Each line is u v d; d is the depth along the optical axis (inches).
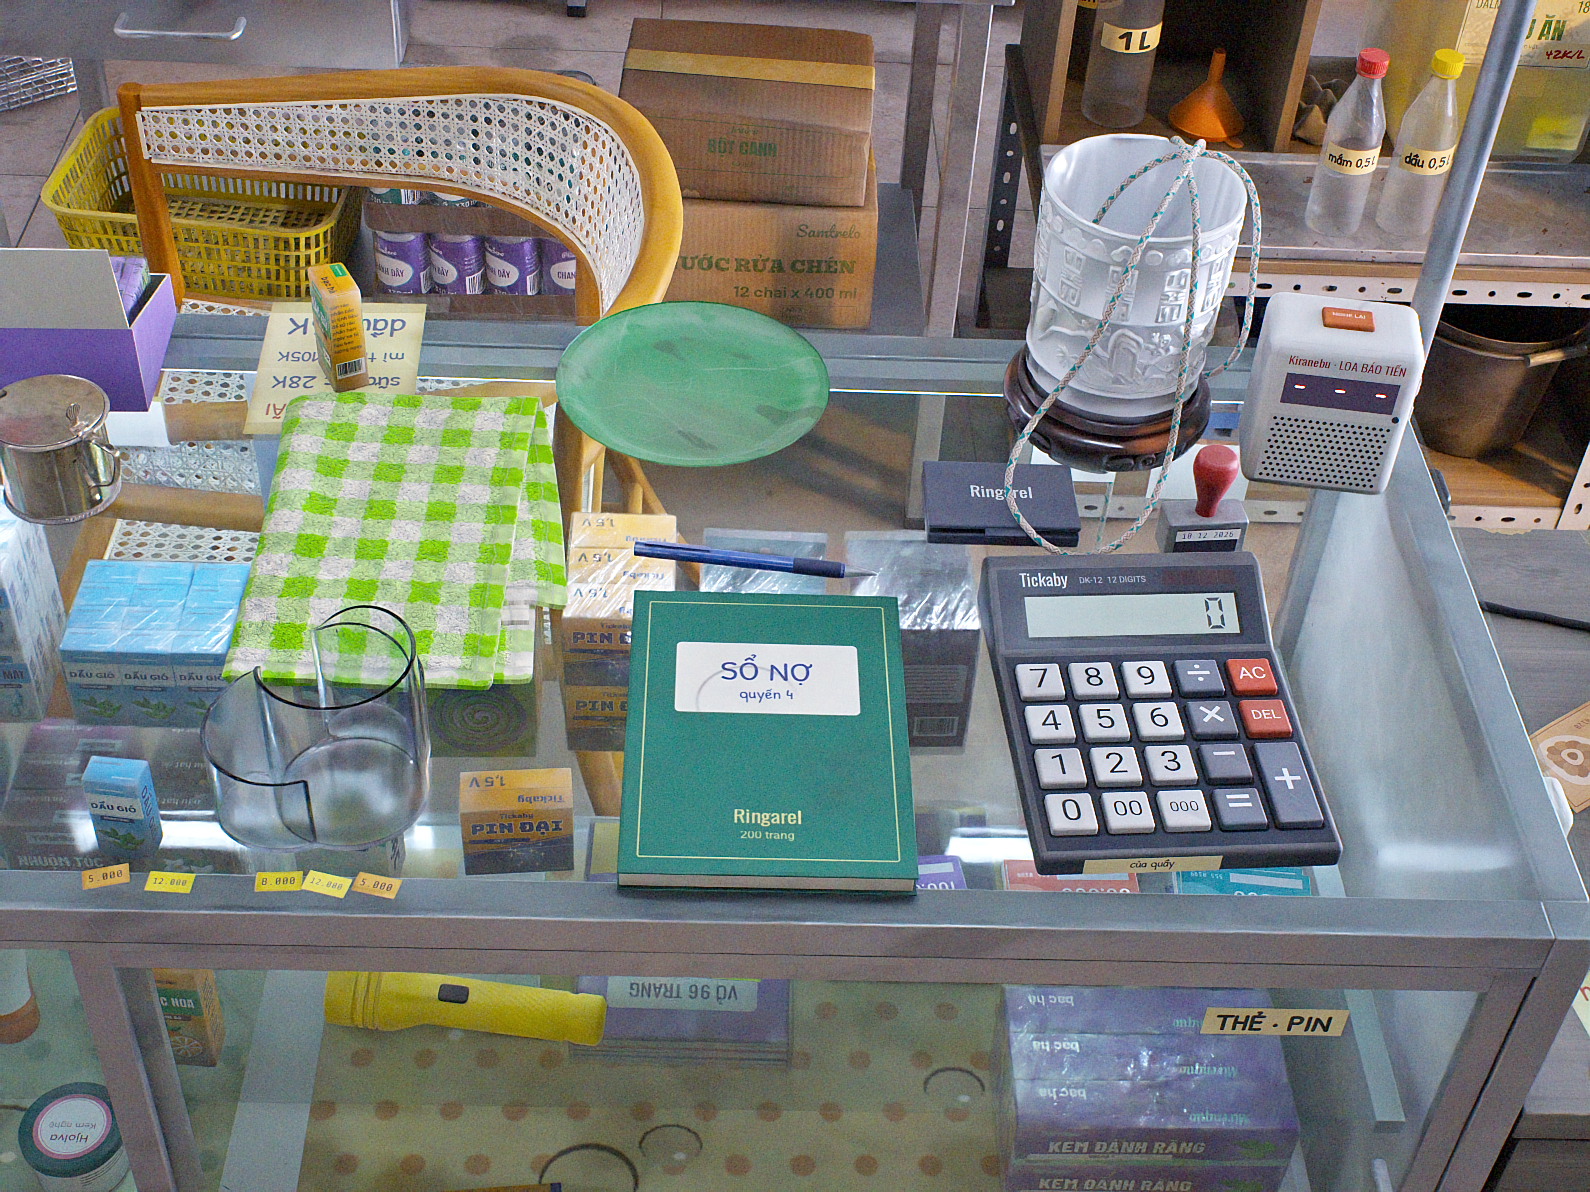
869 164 101.37
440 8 142.93
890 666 45.12
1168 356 49.13
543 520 48.31
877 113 135.48
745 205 98.17
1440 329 102.09
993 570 46.08
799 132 95.76
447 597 45.94
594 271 80.17
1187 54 108.56
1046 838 41.56
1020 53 107.83
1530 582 58.73
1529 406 104.87
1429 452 106.89
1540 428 108.86
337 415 50.32
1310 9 96.04
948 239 93.87
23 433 46.62
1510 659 56.37
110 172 106.33
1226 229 47.28
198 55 86.97
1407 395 48.87
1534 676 55.93
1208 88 101.87
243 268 100.33
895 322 103.38
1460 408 104.37
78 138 103.19
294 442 49.22
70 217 102.06
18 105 130.35
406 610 45.66
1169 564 46.49
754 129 95.70
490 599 46.00
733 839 41.32
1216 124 101.98
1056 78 98.18
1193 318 47.23
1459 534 60.12
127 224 98.91
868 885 41.10
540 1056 60.84
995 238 116.34
